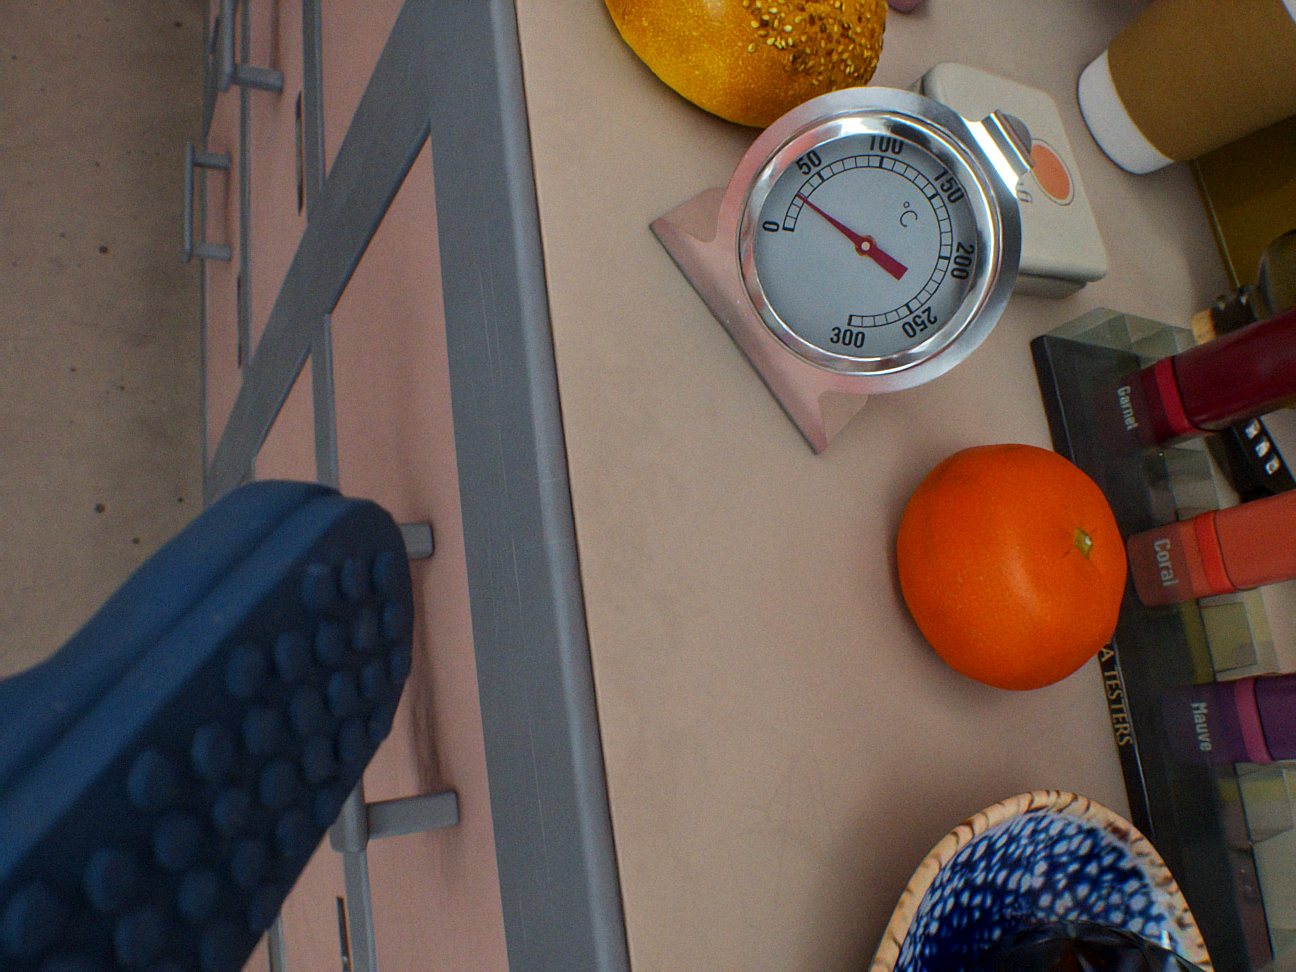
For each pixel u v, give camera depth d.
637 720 0.164
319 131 0.433
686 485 0.183
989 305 0.182
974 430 0.235
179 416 0.906
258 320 0.579
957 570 0.182
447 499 0.278
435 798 0.266
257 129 0.607
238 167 0.679
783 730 0.180
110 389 0.878
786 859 0.172
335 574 0.061
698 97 0.202
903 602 0.206
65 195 0.900
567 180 0.188
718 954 0.160
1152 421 0.241
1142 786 0.226
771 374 0.199
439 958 0.286
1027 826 0.181
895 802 0.190
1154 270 0.314
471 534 0.195
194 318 0.939
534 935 0.169
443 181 0.213
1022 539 0.179
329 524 0.060
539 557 0.167
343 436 0.386
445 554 0.279
